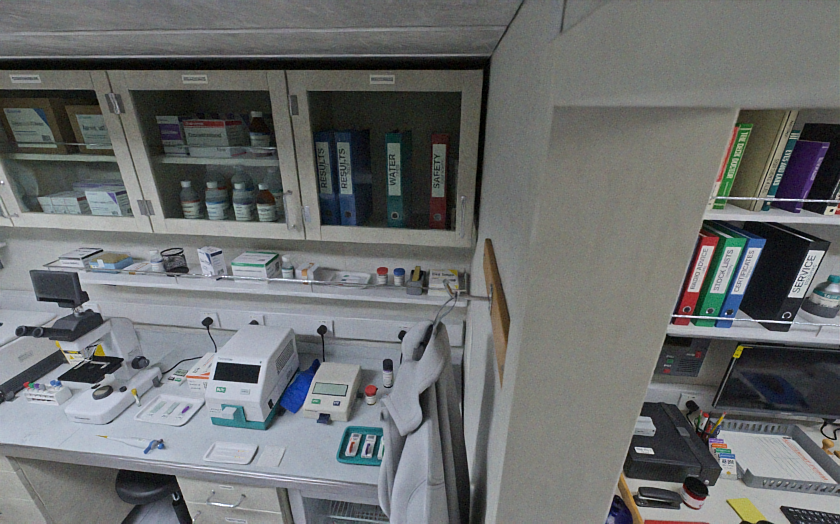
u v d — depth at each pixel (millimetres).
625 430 340
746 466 1306
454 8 450
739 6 79
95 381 1243
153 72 969
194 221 1130
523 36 427
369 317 1532
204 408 1362
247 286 1359
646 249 271
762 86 72
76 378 1242
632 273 279
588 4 208
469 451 986
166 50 818
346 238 1097
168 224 1145
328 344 1640
